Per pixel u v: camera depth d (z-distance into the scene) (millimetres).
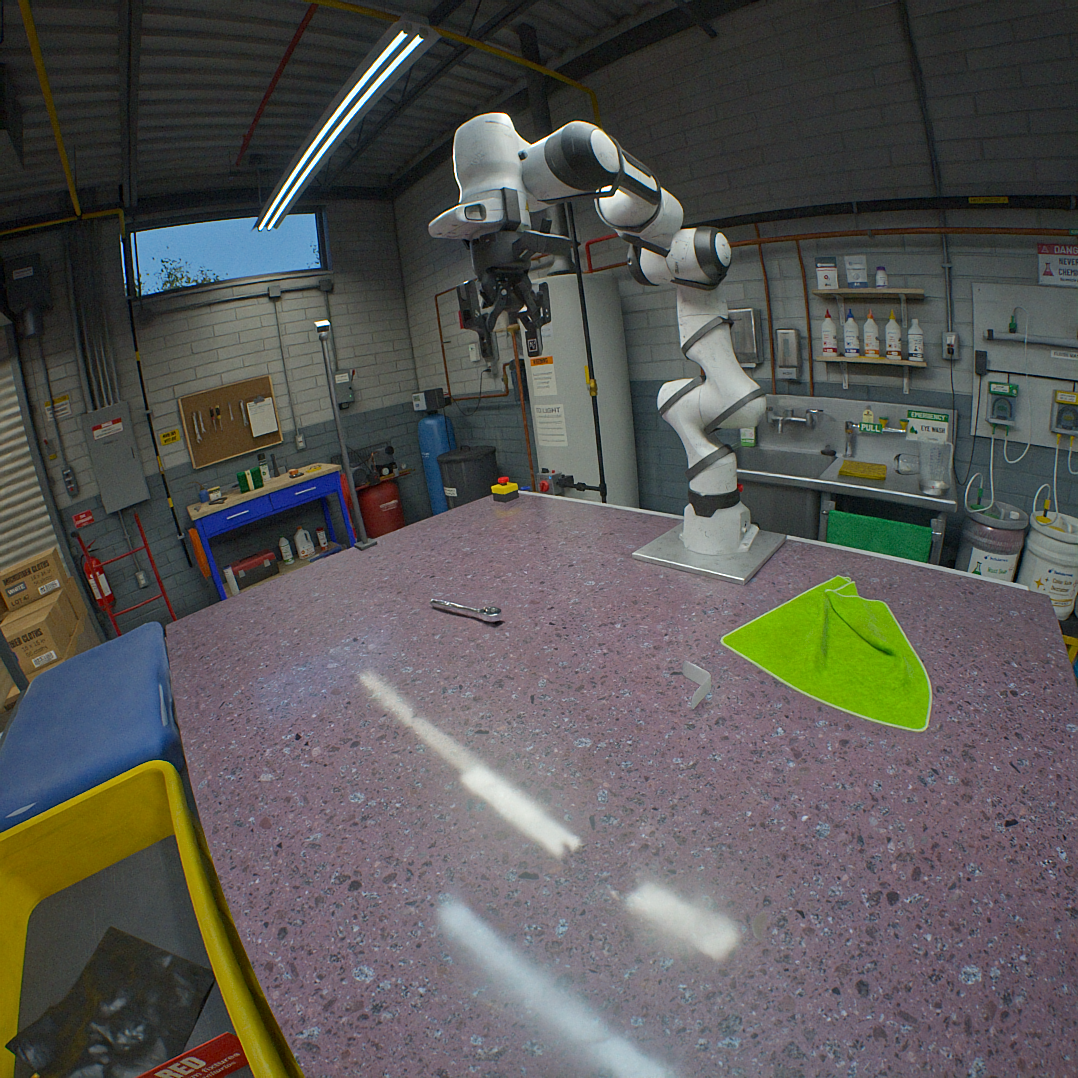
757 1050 210
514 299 555
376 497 3871
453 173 3001
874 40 971
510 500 1714
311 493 3284
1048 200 810
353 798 530
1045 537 1120
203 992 423
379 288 3817
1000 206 959
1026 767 349
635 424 2810
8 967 343
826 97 1256
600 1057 231
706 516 1025
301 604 1106
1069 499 1186
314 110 2093
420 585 1129
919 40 856
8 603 1387
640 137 1964
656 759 546
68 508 2365
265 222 2648
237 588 3045
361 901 388
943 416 1516
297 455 3667
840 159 1374
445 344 3834
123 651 1227
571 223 1798
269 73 1588
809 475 2030
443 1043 249
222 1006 414
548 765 564
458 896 396
